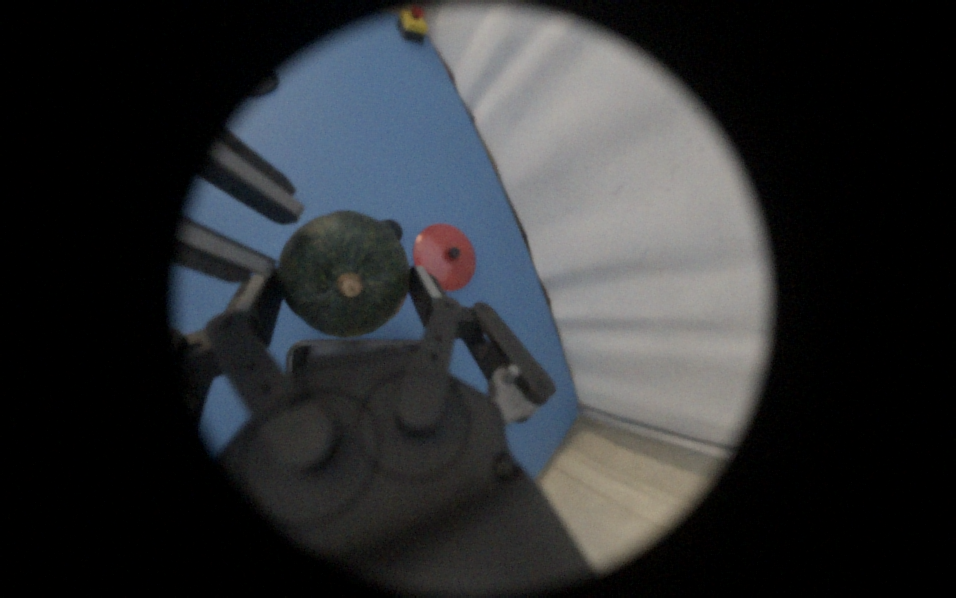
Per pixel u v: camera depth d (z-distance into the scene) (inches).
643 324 18.69
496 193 23.10
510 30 13.40
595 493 22.00
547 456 26.11
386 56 15.82
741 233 9.86
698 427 17.15
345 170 14.10
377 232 3.75
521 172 21.12
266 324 2.80
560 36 11.47
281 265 3.06
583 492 22.77
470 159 21.22
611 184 15.68
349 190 14.29
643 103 10.76
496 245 22.53
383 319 4.25
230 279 2.00
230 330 1.98
